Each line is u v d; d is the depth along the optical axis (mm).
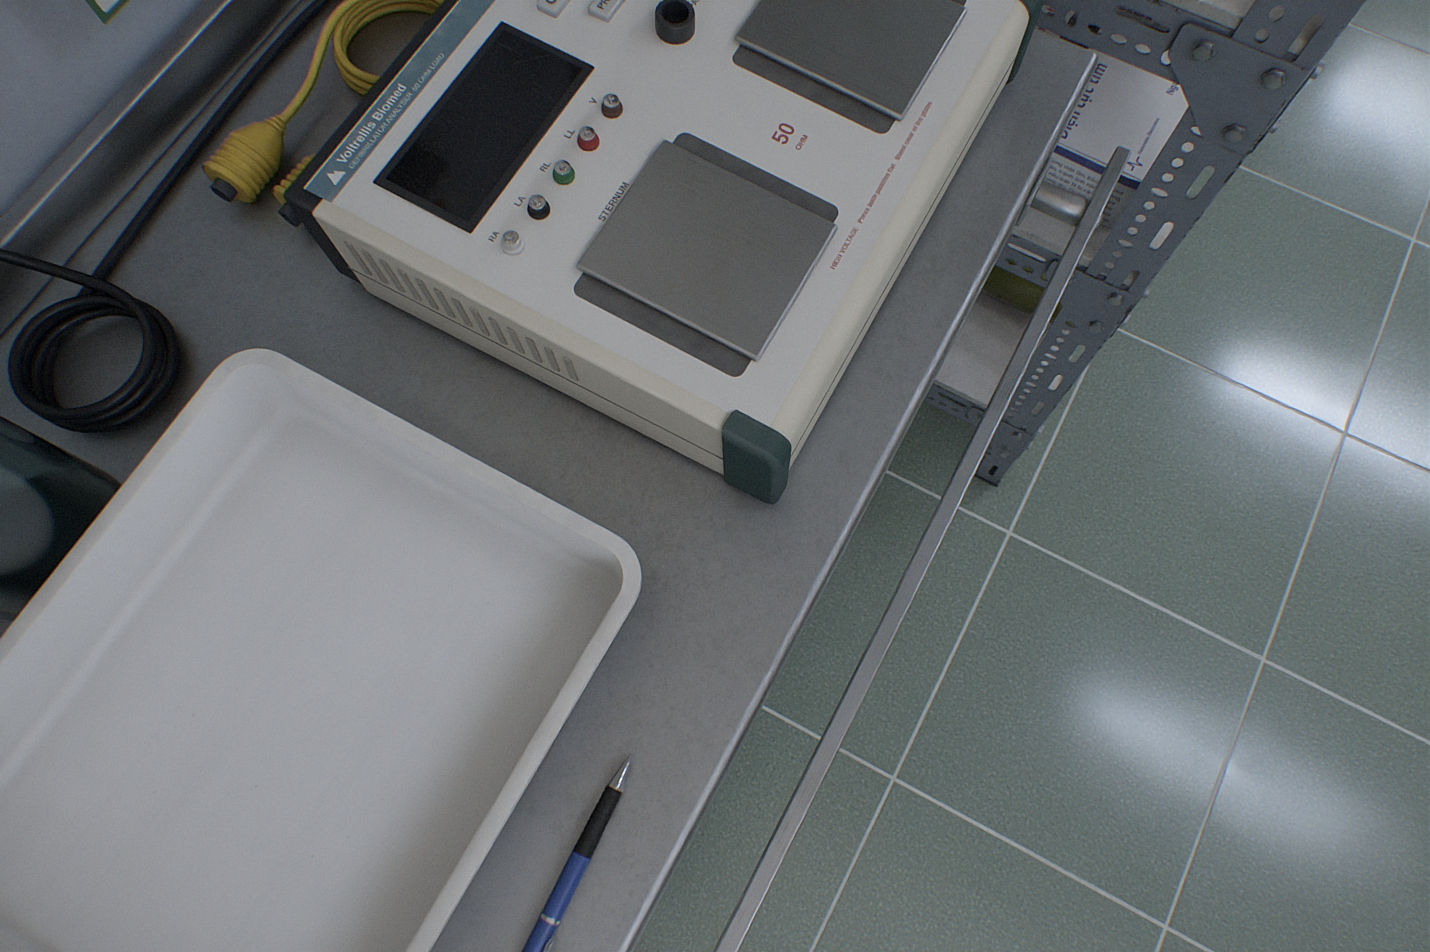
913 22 535
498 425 538
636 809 472
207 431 496
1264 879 1279
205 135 595
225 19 591
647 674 493
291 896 455
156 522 491
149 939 449
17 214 535
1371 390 1516
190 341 554
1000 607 1398
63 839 463
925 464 1471
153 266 570
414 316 560
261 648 494
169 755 476
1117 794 1314
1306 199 1633
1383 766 1327
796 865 1282
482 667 491
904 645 1379
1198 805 1309
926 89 527
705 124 512
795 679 1363
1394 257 1597
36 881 457
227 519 516
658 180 495
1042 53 627
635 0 535
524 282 478
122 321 558
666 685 492
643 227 486
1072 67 623
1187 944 1252
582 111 511
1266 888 1275
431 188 490
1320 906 1268
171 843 463
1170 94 895
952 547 1428
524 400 543
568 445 534
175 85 581
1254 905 1268
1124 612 1397
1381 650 1380
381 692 487
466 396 544
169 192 587
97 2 516
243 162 562
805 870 1280
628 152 505
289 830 465
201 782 472
